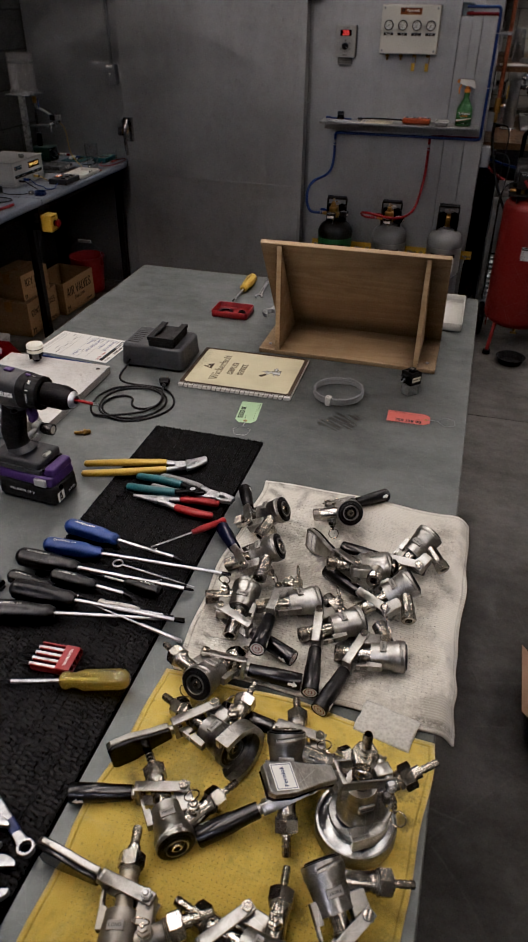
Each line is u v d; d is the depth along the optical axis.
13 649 1.023
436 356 1.843
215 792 0.808
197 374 1.755
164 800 0.799
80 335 1.970
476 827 1.753
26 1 4.230
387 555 1.117
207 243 4.616
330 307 1.912
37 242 3.824
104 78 4.338
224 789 0.822
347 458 1.458
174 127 4.285
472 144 3.965
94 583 1.112
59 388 1.197
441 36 3.738
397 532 1.255
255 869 0.771
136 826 0.778
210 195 4.442
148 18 4.006
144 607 1.094
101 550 1.174
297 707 0.912
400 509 1.309
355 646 0.995
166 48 4.063
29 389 1.199
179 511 1.280
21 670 0.992
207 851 0.787
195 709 0.890
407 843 0.795
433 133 3.986
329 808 0.790
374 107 4.004
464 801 1.809
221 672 0.933
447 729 0.924
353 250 1.680
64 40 4.287
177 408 1.629
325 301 1.892
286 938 0.716
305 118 4.092
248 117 4.135
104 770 0.870
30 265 4.219
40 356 1.774
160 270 2.436
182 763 0.877
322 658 1.016
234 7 3.856
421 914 1.587
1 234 4.357
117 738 0.862
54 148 4.465
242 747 0.860
